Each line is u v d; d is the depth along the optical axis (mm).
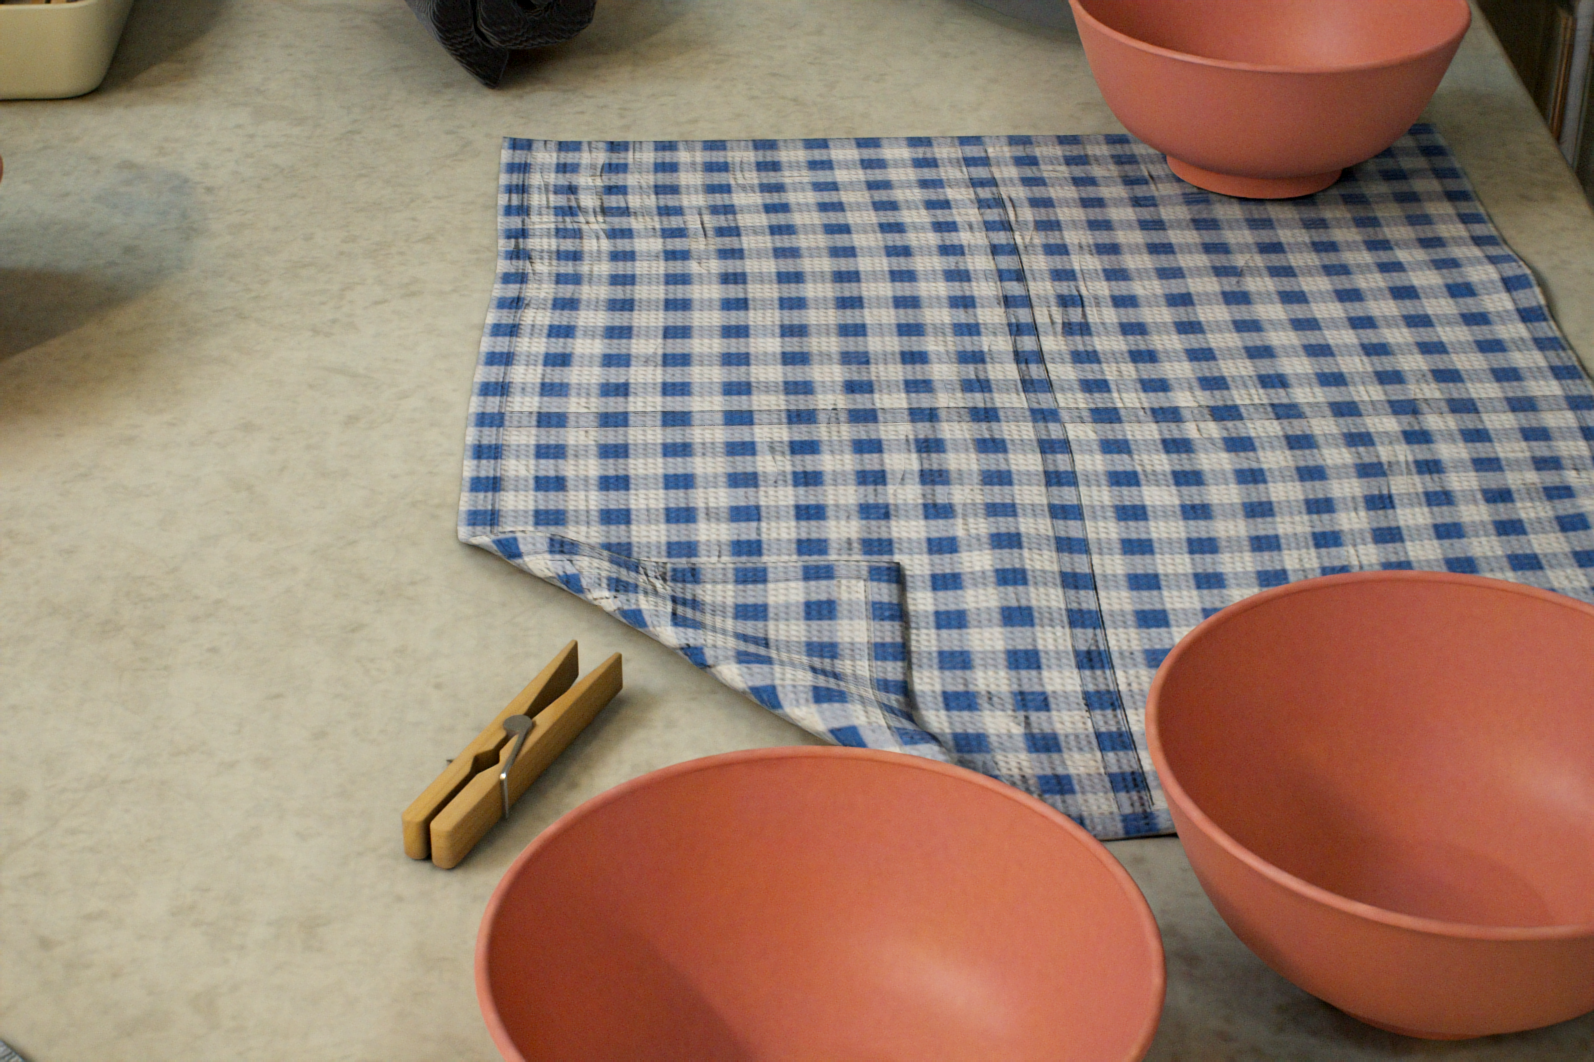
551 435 750
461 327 800
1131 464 739
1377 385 774
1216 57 912
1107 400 767
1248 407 764
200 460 740
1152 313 808
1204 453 744
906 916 551
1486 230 852
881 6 997
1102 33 836
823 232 849
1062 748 637
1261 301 814
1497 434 753
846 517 717
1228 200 867
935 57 960
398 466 738
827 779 549
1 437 749
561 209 861
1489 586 598
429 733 642
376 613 682
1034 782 627
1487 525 715
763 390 770
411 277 826
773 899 553
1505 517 718
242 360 784
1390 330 800
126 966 575
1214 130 831
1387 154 896
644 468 737
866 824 550
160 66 952
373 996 568
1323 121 824
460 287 820
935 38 973
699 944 549
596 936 536
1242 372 780
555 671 643
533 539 691
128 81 942
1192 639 580
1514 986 516
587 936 534
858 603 681
